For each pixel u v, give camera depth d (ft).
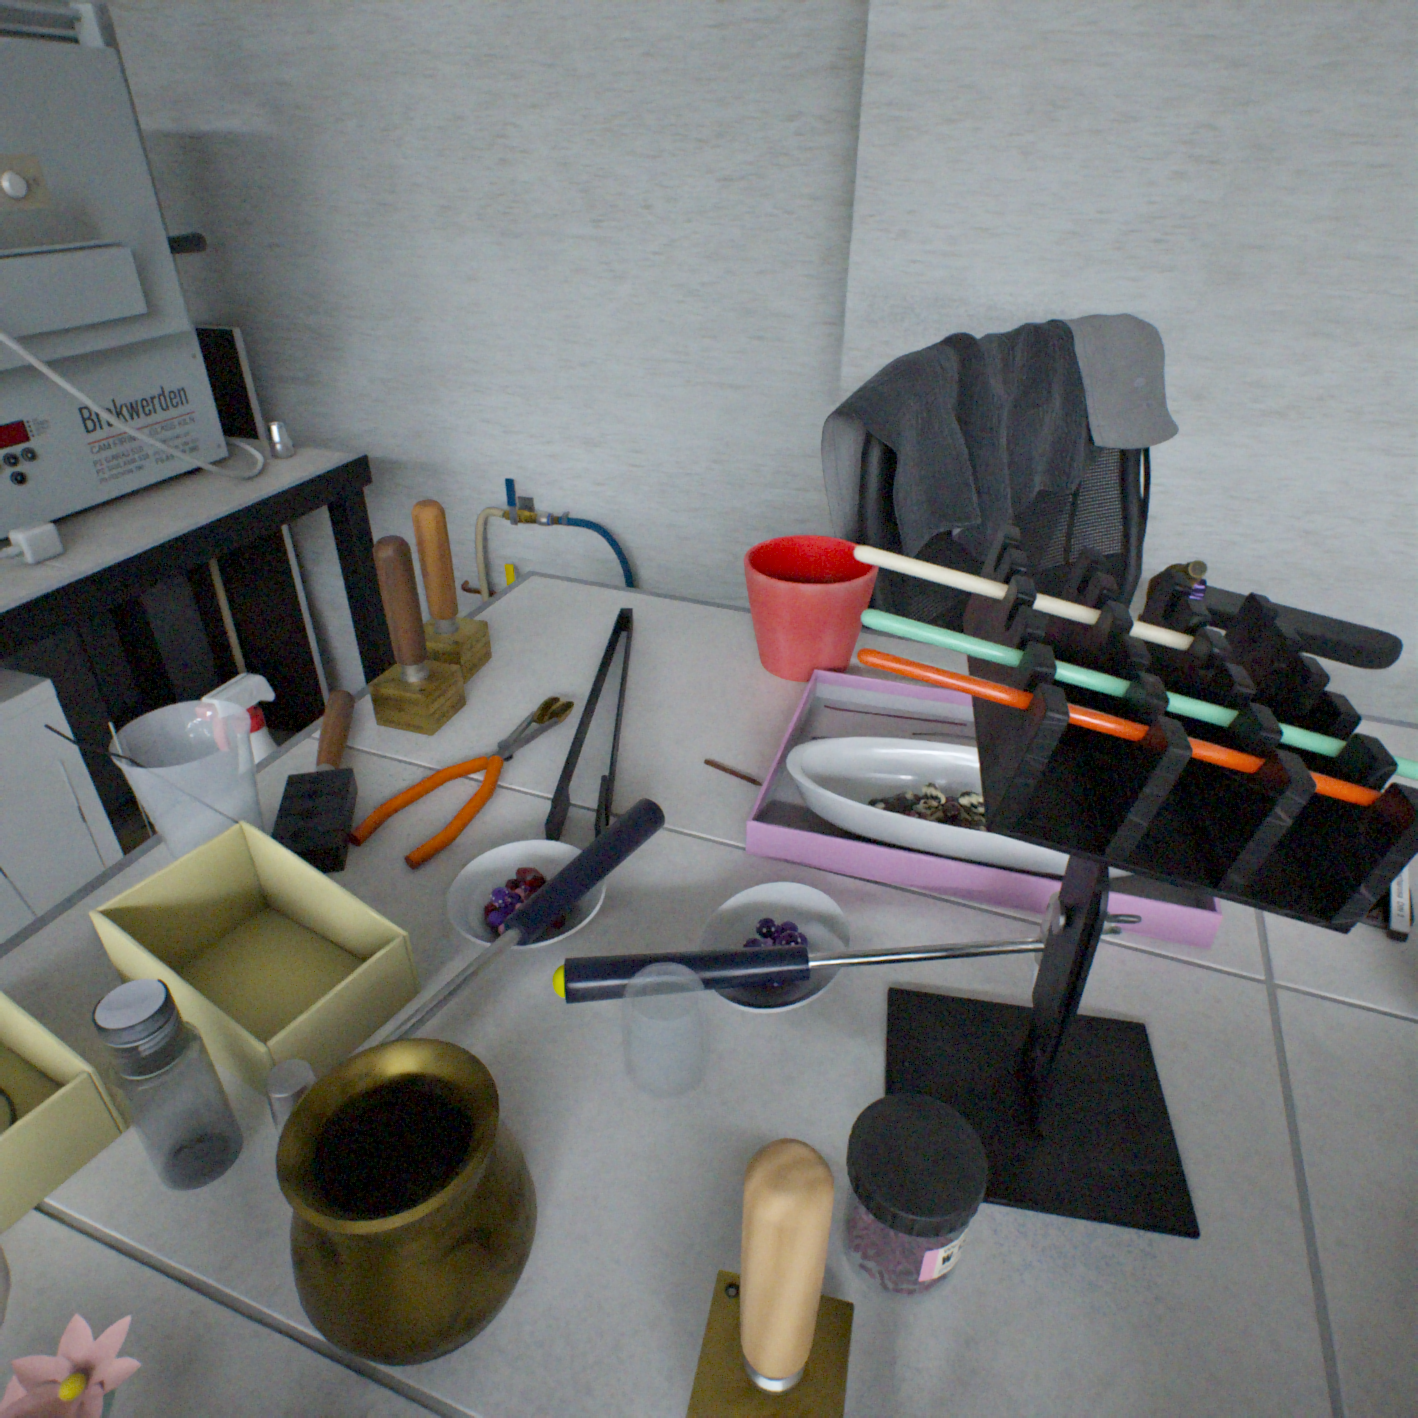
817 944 1.693
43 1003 1.591
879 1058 1.508
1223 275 4.039
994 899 1.804
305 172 4.863
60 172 3.095
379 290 5.083
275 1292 1.197
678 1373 1.122
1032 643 0.932
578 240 4.675
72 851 3.730
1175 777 0.834
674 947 1.712
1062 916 1.221
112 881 1.851
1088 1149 1.357
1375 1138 1.394
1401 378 4.057
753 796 2.107
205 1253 1.238
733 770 2.170
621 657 2.665
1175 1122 1.414
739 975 1.517
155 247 3.465
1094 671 0.964
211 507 3.709
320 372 5.431
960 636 0.965
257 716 3.536
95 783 5.546
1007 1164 1.336
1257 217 3.905
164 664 5.917
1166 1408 1.095
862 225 3.900
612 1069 1.487
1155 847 0.926
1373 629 3.443
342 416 5.540
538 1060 1.500
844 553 2.598
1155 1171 1.329
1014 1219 1.285
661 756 2.240
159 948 1.604
